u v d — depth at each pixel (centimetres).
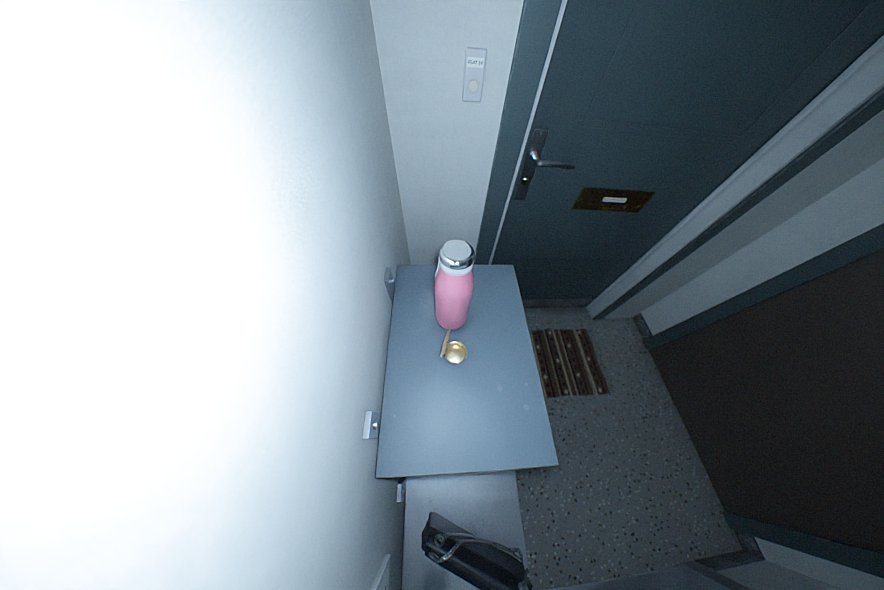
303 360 18.9
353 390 30.1
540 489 104.5
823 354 73.5
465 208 74.9
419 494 62.9
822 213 74.2
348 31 27.4
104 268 7.0
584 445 115.6
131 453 7.6
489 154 59.9
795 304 80.5
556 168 73.2
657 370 140.4
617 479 107.8
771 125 61.9
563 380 133.6
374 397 40.0
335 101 24.5
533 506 100.8
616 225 95.9
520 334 50.0
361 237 34.3
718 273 107.9
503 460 37.0
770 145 65.0
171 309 9.1
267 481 14.1
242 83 12.4
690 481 108.1
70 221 6.2
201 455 10.1
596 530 96.7
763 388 89.6
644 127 62.3
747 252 96.2
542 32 39.1
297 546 16.7
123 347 7.5
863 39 45.5
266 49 14.0
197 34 9.7
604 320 158.8
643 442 117.4
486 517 60.8
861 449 64.8
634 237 102.7
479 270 59.3
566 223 94.1
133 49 7.5
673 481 108.0
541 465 36.9
